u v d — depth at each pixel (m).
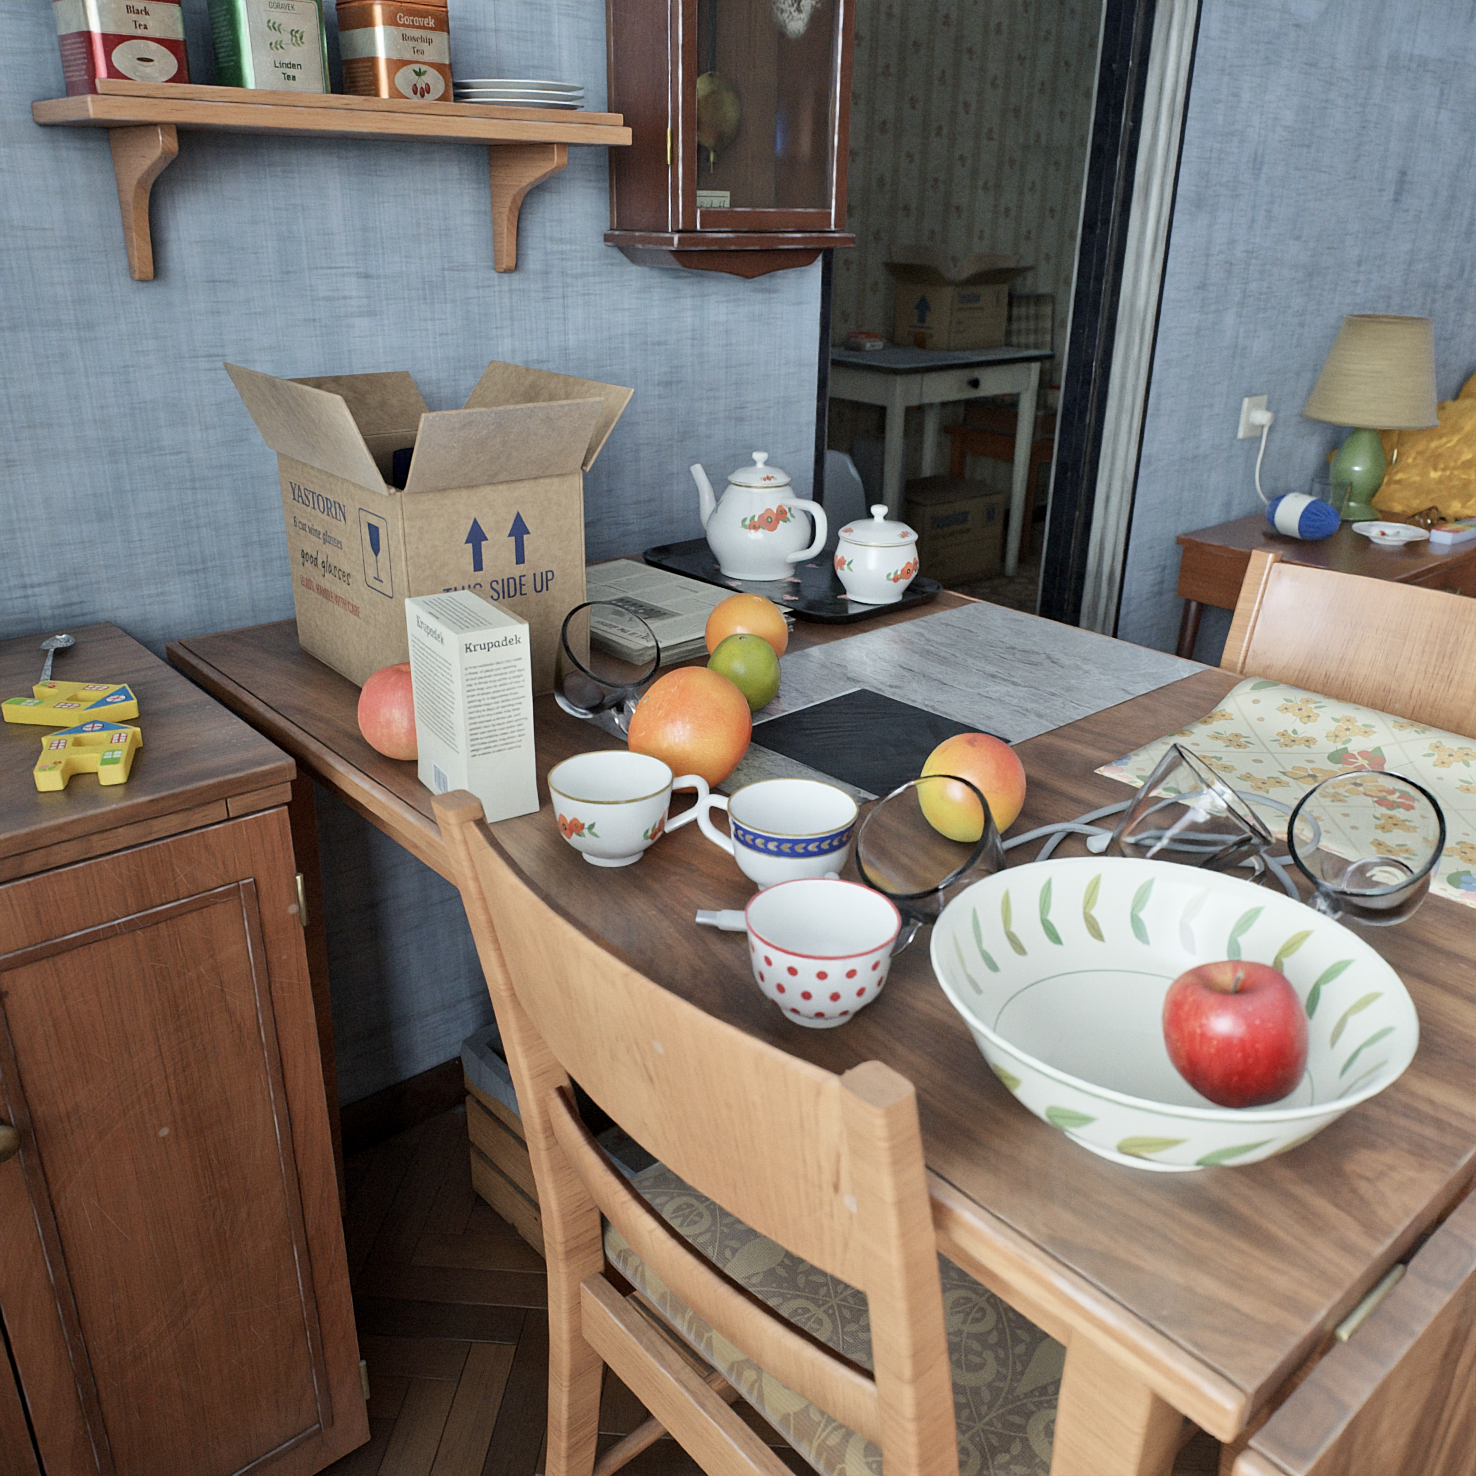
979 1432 0.807
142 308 1.250
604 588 1.465
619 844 0.875
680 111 1.421
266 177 1.288
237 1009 1.025
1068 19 4.486
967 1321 0.889
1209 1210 0.602
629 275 1.602
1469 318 3.292
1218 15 2.227
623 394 1.172
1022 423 4.241
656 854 0.918
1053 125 4.600
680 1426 0.895
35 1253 0.974
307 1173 1.119
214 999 1.009
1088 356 2.480
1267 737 1.131
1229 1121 0.542
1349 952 0.668
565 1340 0.979
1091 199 2.409
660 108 1.442
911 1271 0.574
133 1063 0.980
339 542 1.171
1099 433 2.517
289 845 1.012
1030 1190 0.612
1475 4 2.817
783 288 1.771
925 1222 0.569
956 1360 0.859
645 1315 1.391
